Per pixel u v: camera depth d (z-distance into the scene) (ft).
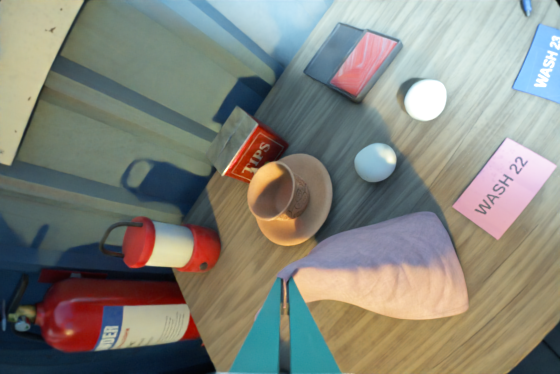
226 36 1.563
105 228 1.959
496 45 1.077
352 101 1.464
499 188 0.970
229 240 1.780
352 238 0.975
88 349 1.650
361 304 0.853
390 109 1.322
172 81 1.629
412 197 1.169
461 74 1.149
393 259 0.813
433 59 1.242
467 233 1.011
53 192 1.532
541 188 0.889
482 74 1.094
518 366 2.473
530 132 0.945
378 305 0.843
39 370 2.416
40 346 1.758
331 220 1.375
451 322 0.970
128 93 1.511
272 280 1.505
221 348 1.609
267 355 0.423
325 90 1.593
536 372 2.338
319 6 1.778
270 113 1.828
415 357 1.012
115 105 1.461
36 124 1.353
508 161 0.969
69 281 1.686
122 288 1.875
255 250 1.628
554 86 0.906
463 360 0.913
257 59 1.750
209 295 1.773
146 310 1.897
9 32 0.971
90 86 1.344
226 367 1.552
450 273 0.890
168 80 1.613
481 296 0.933
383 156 1.151
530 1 0.976
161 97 1.650
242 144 1.464
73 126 1.468
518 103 0.988
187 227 1.753
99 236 1.969
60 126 1.429
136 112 1.546
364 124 1.389
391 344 1.077
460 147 1.094
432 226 1.012
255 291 1.557
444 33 1.233
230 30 1.577
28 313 1.478
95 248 2.008
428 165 1.158
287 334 1.371
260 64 1.781
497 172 0.985
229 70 1.765
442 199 1.094
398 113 1.293
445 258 0.903
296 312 0.535
